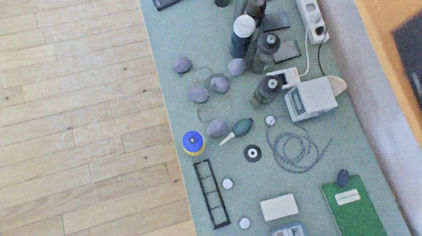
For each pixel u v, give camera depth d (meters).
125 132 1.820
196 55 1.145
